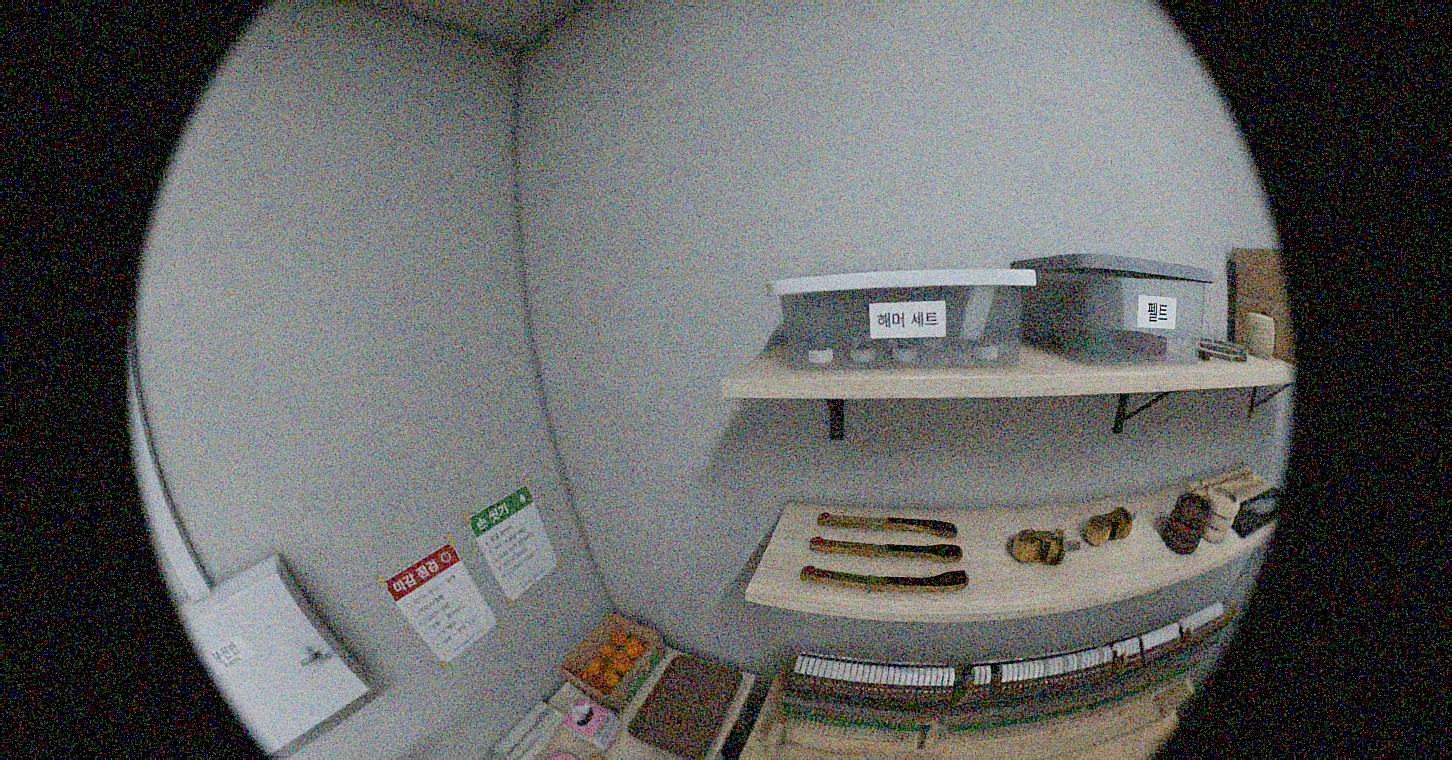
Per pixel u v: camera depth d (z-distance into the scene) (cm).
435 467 61.1
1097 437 36.2
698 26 48.0
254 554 17.4
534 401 89.6
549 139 70.6
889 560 45.0
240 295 19.5
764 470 67.9
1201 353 13.0
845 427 58.7
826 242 52.3
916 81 37.0
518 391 84.6
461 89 55.1
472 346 71.7
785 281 33.9
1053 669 28.5
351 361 43.9
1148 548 20.0
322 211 33.2
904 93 38.7
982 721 35.7
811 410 60.7
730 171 55.5
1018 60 26.1
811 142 48.3
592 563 105.1
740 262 59.4
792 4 39.5
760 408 64.9
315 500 33.5
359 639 32.6
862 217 48.6
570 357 83.7
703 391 69.3
